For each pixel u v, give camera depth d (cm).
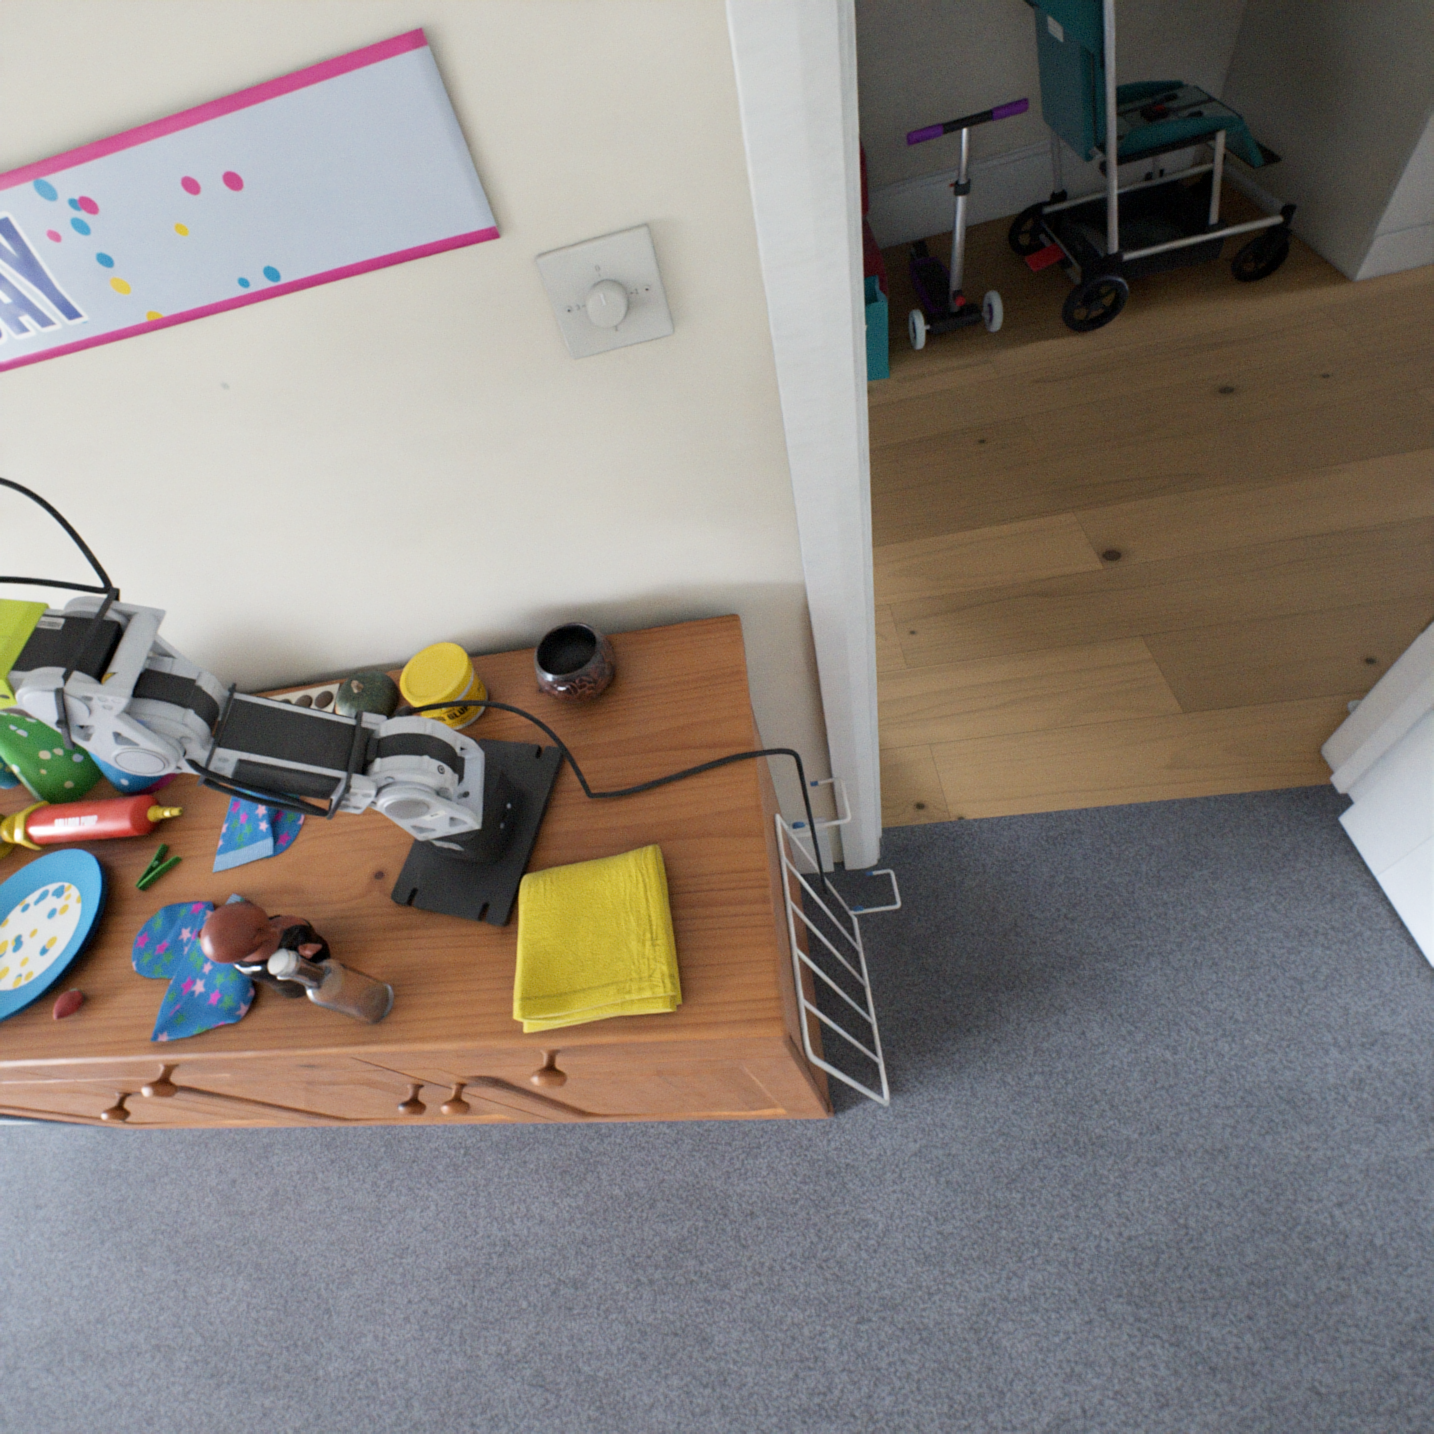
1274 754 135.2
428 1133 135.0
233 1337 124.1
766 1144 120.3
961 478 197.2
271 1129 143.0
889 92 241.8
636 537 76.8
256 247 53.8
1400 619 143.8
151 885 81.6
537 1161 127.6
